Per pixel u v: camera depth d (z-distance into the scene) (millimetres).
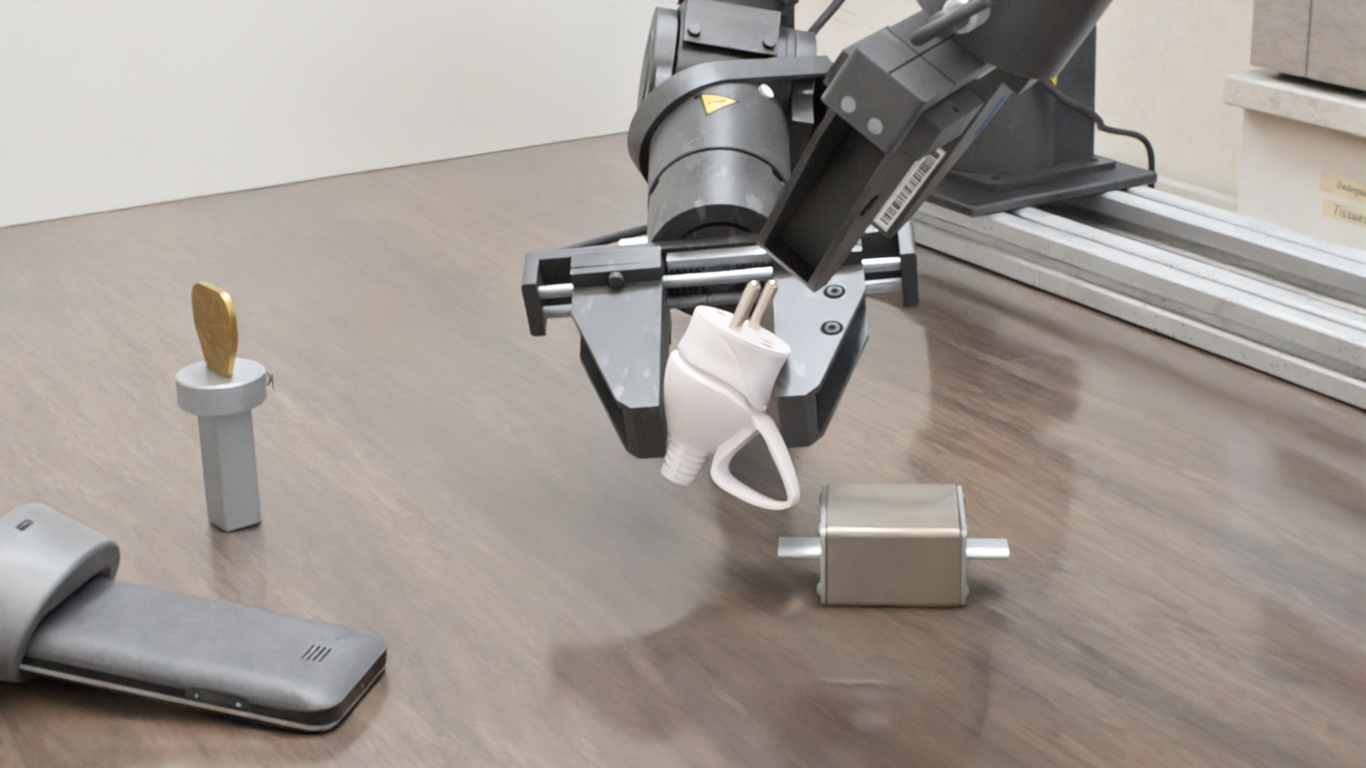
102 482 874
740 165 829
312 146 1350
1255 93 2168
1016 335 1026
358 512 838
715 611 745
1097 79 3205
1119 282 1040
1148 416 917
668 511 831
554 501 844
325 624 707
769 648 717
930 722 666
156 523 832
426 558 794
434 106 1386
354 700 682
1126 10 3121
